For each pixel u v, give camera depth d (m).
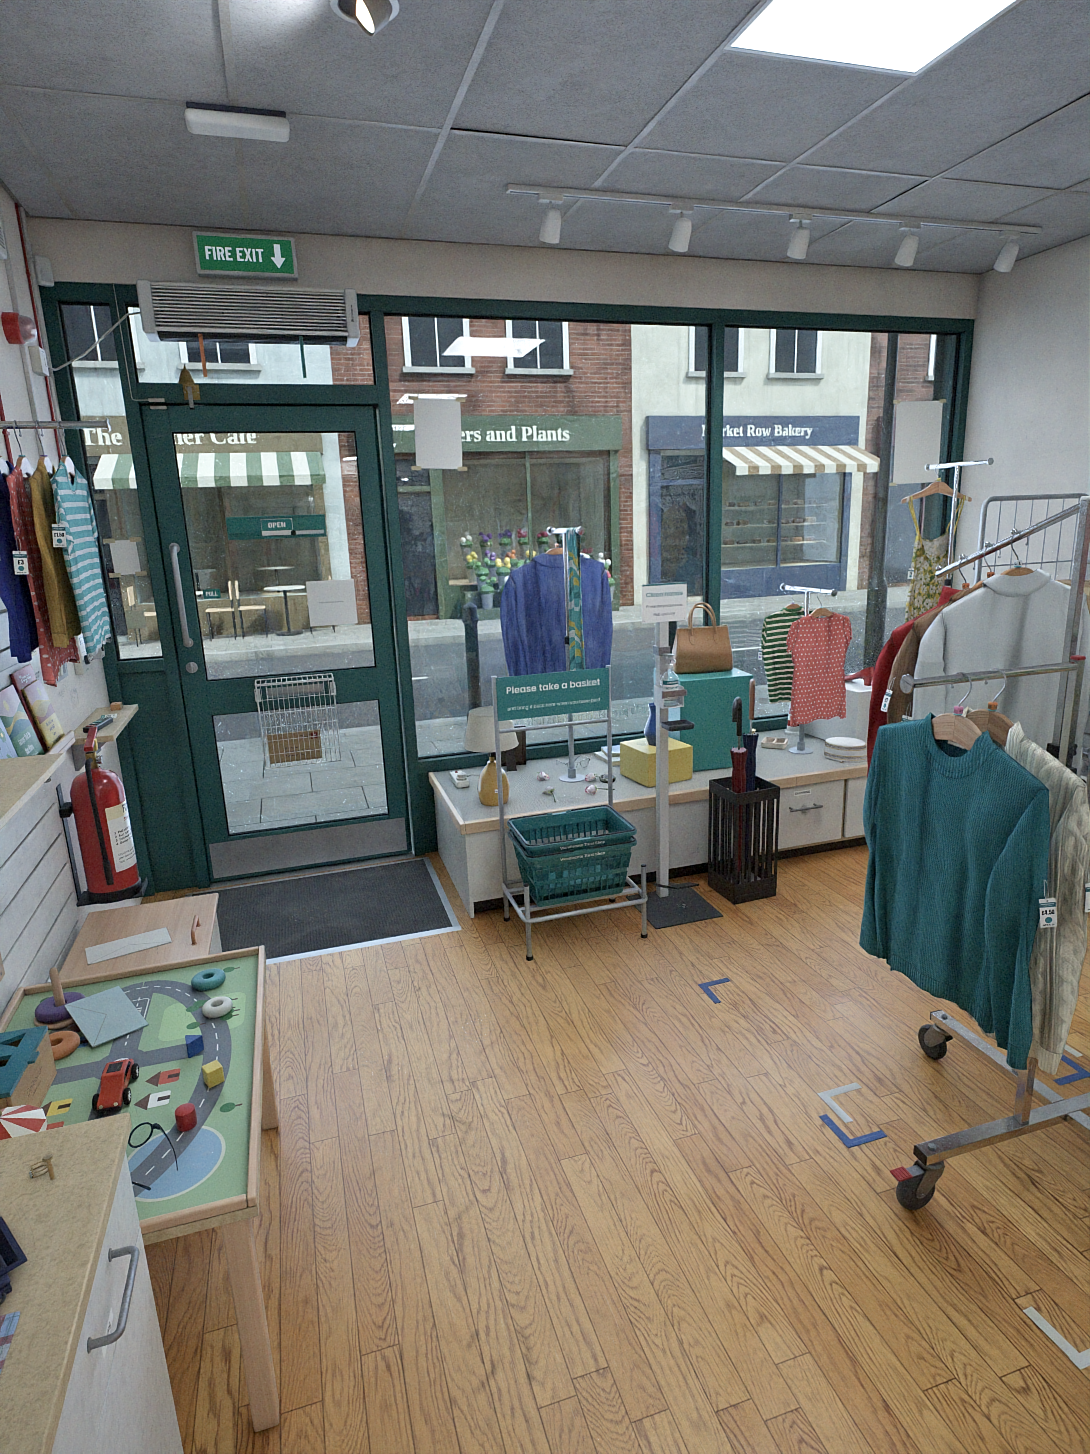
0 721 2.087
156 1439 1.195
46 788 2.482
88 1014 1.898
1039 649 2.056
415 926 3.369
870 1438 1.461
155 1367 1.234
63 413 3.236
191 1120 1.560
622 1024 2.677
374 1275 1.814
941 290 4.250
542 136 2.574
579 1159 2.121
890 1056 2.473
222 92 2.241
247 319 3.188
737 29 2.030
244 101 2.290
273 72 2.150
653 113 2.449
